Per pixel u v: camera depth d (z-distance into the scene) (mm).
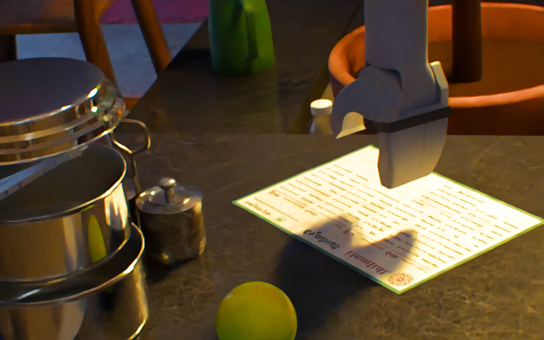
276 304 1258
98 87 1259
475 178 1594
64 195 1417
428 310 1345
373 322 1335
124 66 4190
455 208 1529
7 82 1293
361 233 1499
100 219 1277
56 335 1288
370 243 1477
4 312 1284
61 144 1215
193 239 1479
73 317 1285
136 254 1404
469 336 1296
